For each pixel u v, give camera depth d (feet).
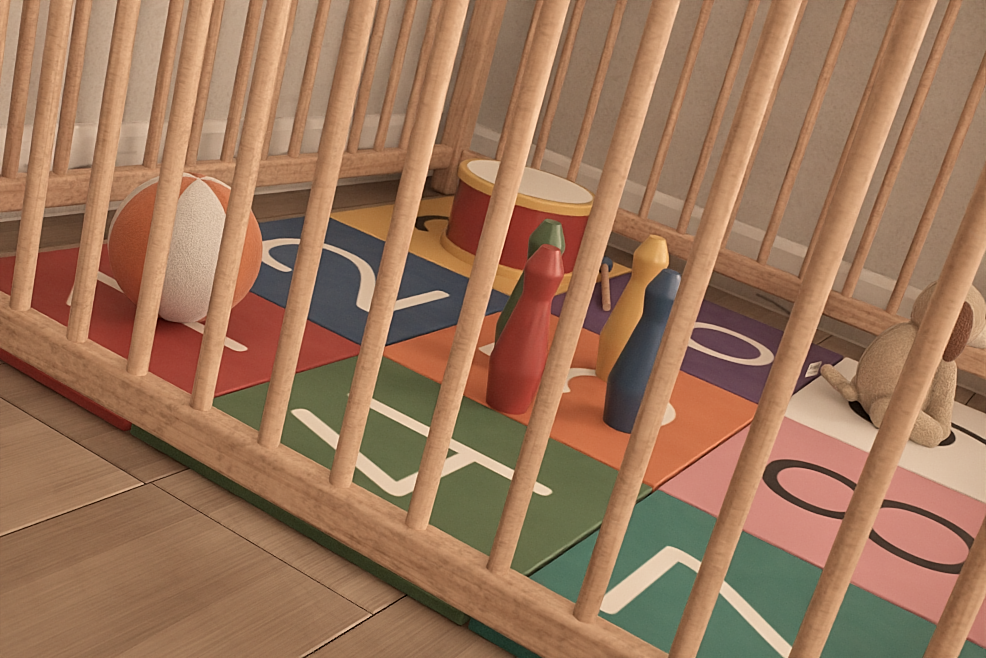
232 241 2.518
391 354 3.786
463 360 2.291
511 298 3.835
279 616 2.443
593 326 4.555
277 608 2.466
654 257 3.904
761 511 3.415
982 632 3.083
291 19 4.552
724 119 5.551
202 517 2.708
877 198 4.981
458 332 2.282
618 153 2.064
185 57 2.491
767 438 2.023
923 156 5.158
